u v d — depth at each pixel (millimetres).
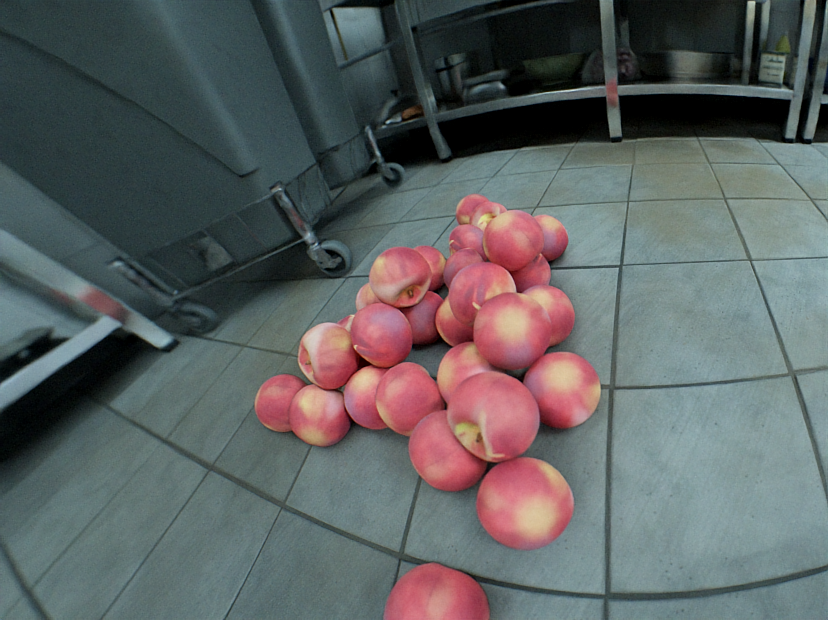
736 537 190
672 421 274
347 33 803
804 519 196
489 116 1349
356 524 149
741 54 1258
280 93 273
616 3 1067
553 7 1043
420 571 110
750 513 205
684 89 796
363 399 202
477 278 263
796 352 333
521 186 672
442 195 663
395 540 151
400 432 195
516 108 1346
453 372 227
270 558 94
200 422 149
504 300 245
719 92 806
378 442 218
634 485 226
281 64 288
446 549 158
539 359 258
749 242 497
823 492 213
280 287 384
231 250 252
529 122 1196
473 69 990
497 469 175
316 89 377
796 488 218
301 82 337
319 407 179
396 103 877
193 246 194
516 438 181
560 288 413
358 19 827
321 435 173
